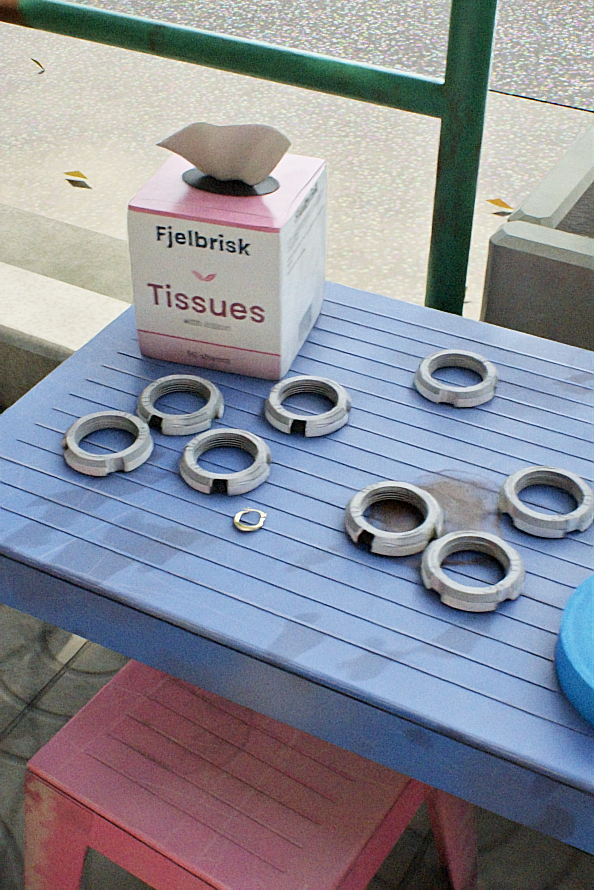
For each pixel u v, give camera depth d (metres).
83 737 0.791
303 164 0.839
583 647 0.612
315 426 0.786
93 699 0.816
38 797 0.786
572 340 1.036
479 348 0.878
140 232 0.798
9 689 1.153
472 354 0.849
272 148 0.791
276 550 0.705
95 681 1.161
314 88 1.096
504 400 0.826
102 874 0.996
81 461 0.755
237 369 0.845
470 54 0.993
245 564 0.695
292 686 0.645
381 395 0.829
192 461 0.751
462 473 0.763
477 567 0.694
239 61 1.115
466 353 0.850
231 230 0.775
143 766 0.773
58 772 0.769
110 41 1.180
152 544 0.708
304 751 0.782
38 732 1.112
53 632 1.212
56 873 0.824
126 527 0.719
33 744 1.101
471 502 0.738
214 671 0.671
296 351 0.864
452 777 0.621
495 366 0.859
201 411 0.794
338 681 0.626
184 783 0.763
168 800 0.752
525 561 0.699
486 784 0.611
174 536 0.714
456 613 0.665
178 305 0.825
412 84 1.044
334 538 0.713
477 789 0.617
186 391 0.831
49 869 0.827
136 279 0.823
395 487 0.733
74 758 0.777
